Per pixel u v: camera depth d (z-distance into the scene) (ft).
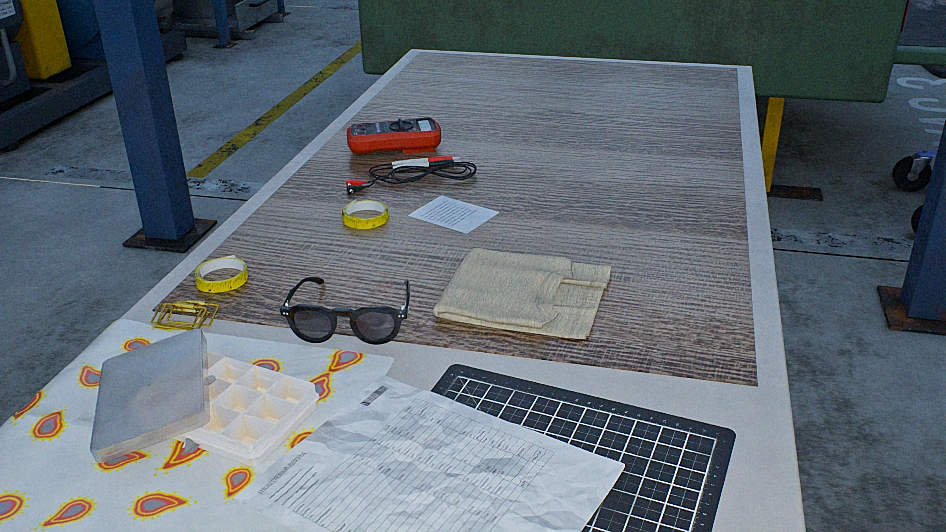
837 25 8.719
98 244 9.459
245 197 10.450
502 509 2.514
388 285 3.628
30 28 12.797
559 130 5.153
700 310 3.421
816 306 8.138
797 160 11.146
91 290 8.613
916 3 10.508
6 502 2.583
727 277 3.638
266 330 3.364
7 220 10.011
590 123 5.246
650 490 2.573
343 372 3.114
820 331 7.778
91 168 11.296
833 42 8.803
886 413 6.784
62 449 2.782
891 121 12.298
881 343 7.602
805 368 7.305
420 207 4.273
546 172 4.619
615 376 3.072
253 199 4.404
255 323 3.402
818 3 8.665
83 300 8.451
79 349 7.727
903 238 9.272
